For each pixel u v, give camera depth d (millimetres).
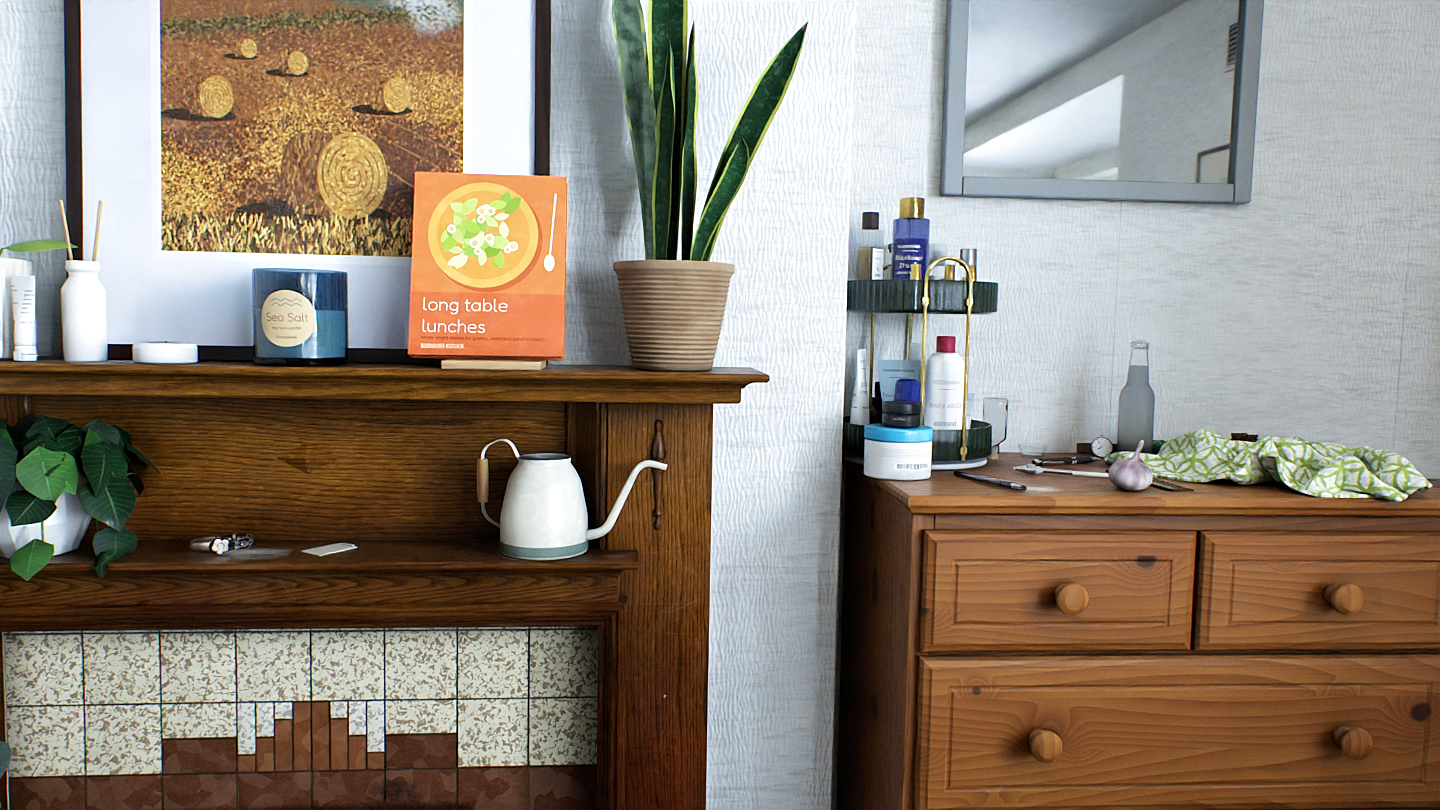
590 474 1445
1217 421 1819
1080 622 1346
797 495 1524
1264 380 1820
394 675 1486
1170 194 1747
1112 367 1795
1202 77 1748
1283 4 1765
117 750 1463
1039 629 1341
